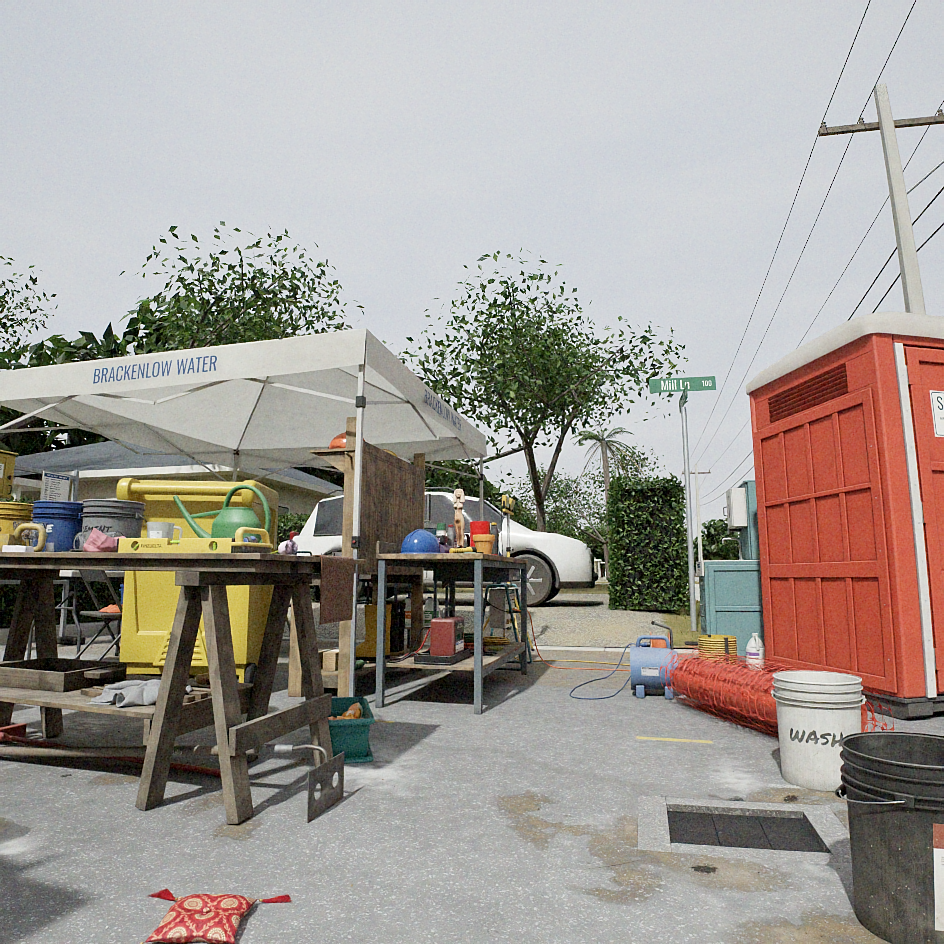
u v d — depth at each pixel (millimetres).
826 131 10906
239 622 3726
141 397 5571
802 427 3899
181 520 3797
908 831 1163
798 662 3838
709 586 5108
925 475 3212
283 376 6150
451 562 4476
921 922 1130
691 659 3559
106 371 4225
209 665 1892
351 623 3538
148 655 3652
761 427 4341
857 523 3405
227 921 1218
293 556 2012
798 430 3938
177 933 1179
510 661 5342
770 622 4143
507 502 6039
